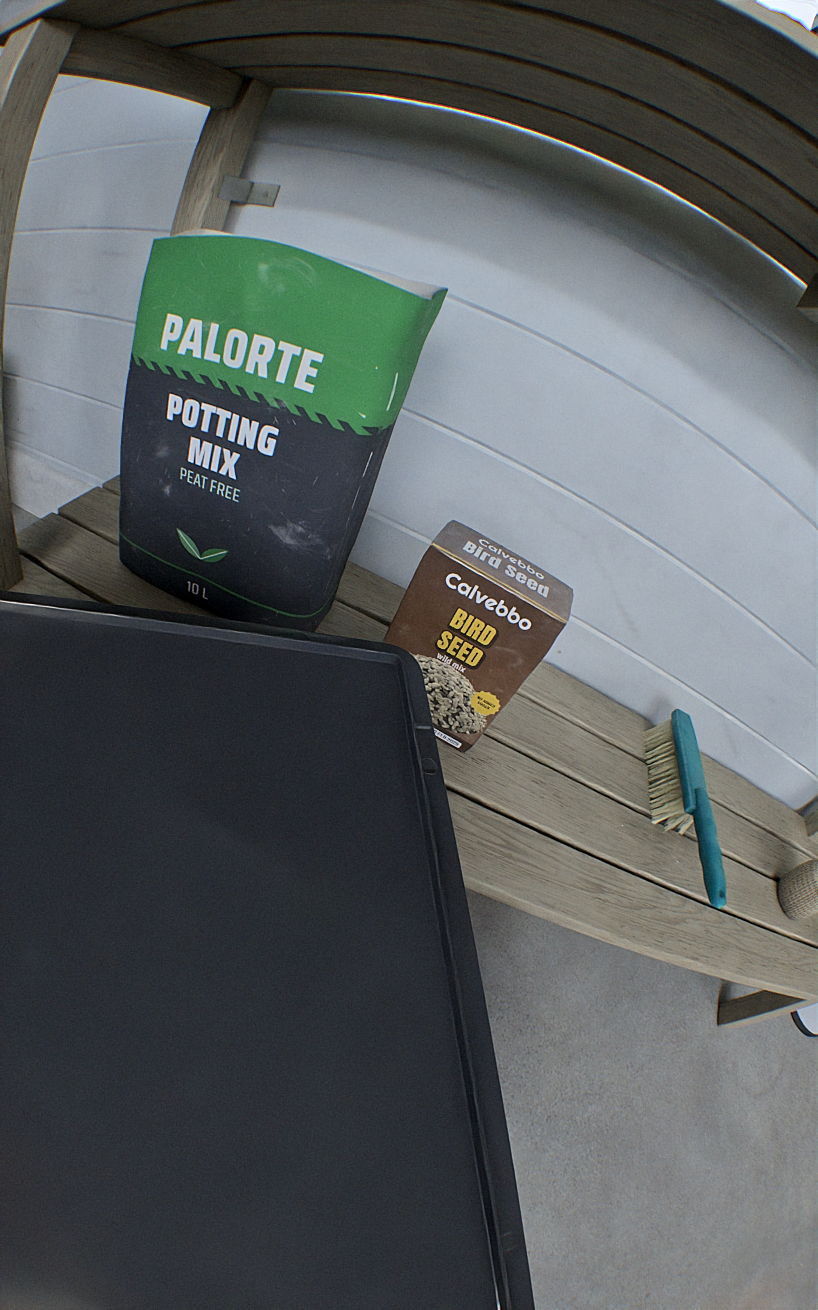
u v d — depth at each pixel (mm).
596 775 531
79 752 154
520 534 562
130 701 175
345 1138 102
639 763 571
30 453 705
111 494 563
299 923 146
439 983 147
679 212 265
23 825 129
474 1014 142
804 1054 544
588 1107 446
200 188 308
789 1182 336
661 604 553
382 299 256
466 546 379
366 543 638
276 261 246
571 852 449
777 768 636
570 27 67
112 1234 55
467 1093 121
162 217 386
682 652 582
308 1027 124
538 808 472
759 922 465
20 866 120
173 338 295
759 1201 317
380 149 300
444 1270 72
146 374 322
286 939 141
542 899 405
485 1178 98
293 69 185
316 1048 120
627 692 653
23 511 780
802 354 305
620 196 276
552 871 428
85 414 621
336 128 286
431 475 549
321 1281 63
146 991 114
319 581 439
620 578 552
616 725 603
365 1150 101
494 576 363
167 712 179
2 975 96
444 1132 111
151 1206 68
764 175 126
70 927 116
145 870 138
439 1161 103
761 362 333
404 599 399
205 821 157
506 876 410
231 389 320
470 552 375
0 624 171
